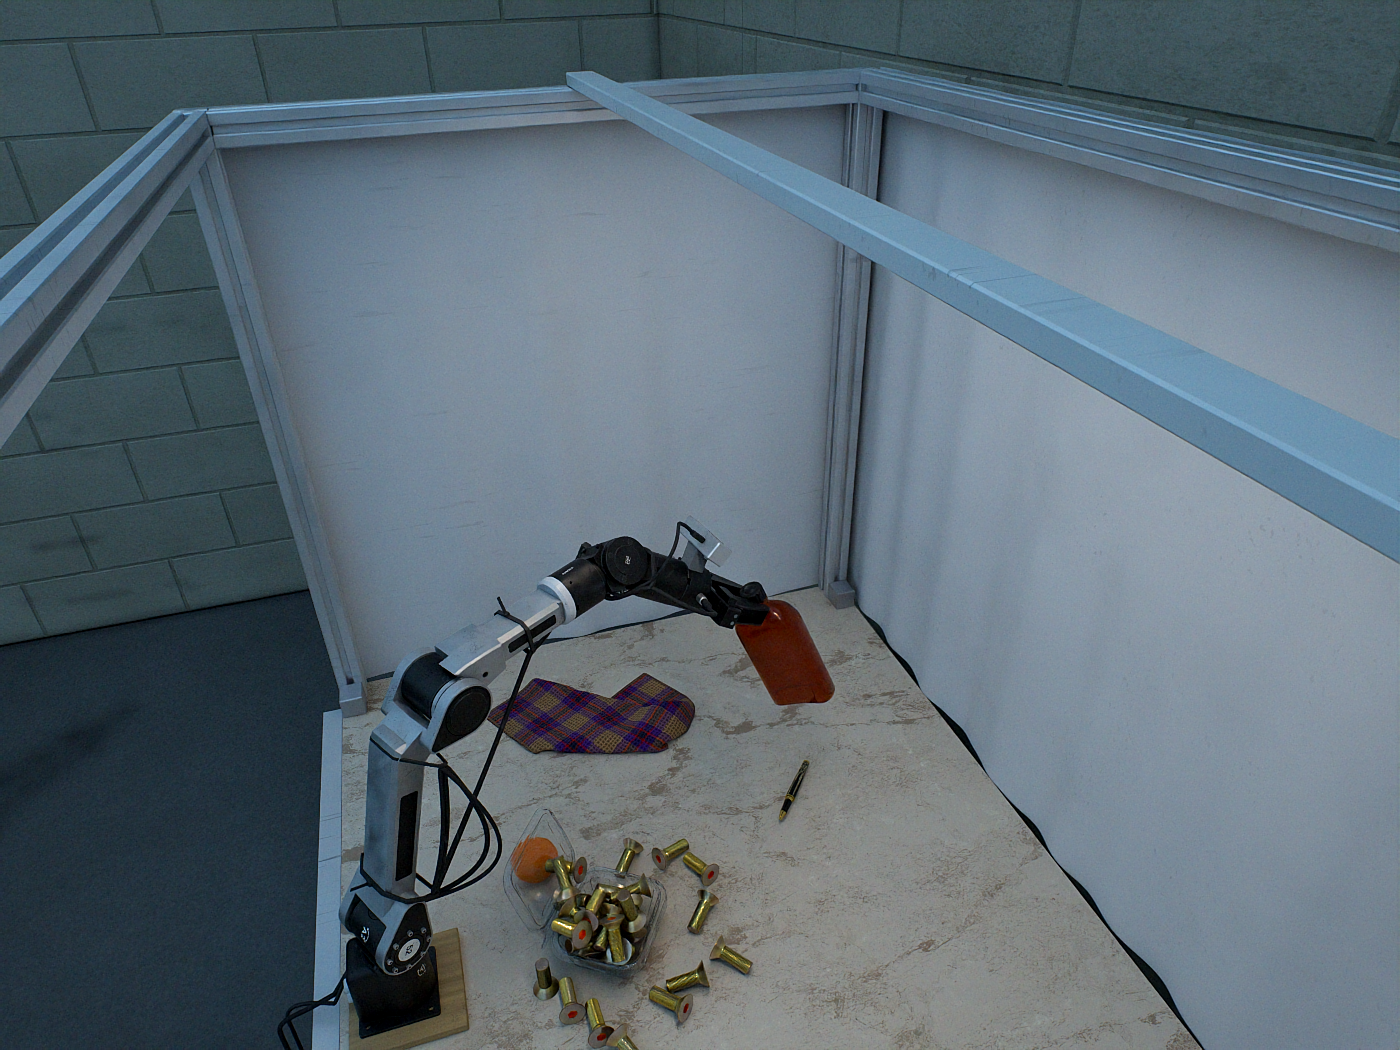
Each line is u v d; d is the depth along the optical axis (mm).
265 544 2940
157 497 2763
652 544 1621
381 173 1198
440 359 1344
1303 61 788
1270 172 710
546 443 1459
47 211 2324
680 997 1068
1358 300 711
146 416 2639
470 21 2395
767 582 1739
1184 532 924
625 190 1304
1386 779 758
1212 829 969
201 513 2828
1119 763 1088
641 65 2568
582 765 1402
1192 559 923
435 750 926
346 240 1227
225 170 1129
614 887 1146
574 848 1272
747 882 1220
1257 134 843
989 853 1250
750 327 1465
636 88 1197
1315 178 676
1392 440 279
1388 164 736
